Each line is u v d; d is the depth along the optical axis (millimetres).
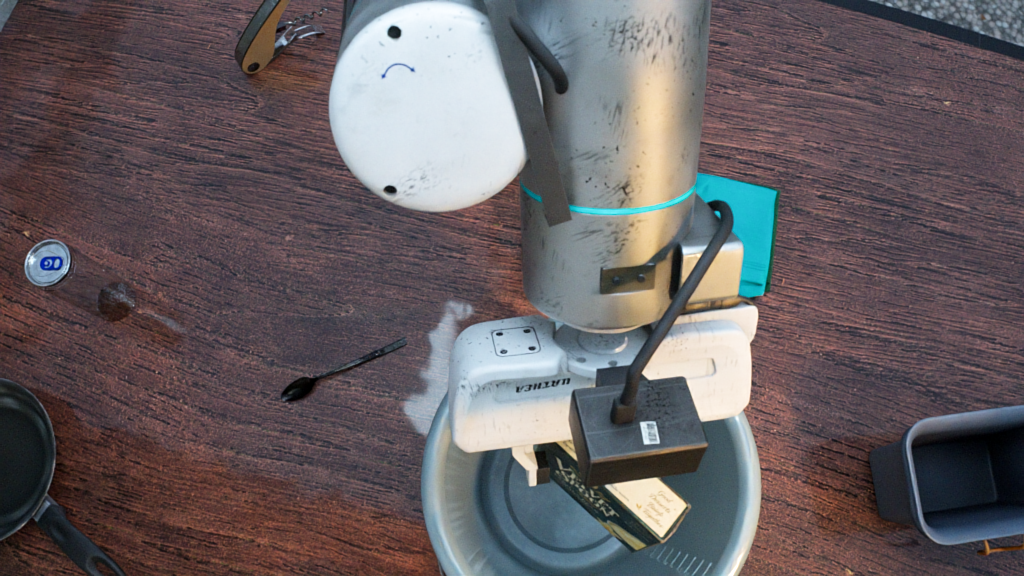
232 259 952
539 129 348
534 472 506
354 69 324
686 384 413
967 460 881
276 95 1021
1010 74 1045
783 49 1050
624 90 342
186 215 969
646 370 469
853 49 1052
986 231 972
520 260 954
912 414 901
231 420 893
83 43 1046
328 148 998
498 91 337
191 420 892
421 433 891
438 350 920
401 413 898
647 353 365
